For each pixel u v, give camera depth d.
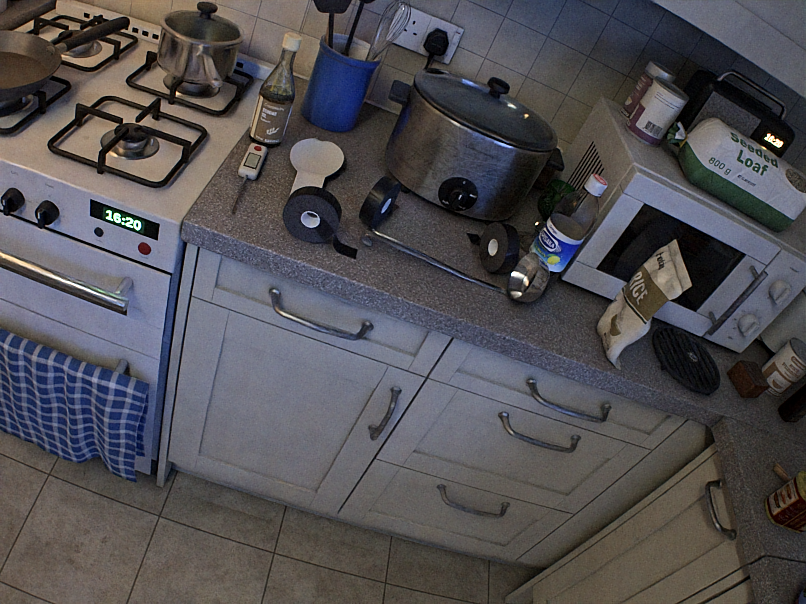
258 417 1.186
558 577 1.346
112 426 1.085
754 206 0.948
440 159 1.013
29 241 0.889
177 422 1.223
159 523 1.362
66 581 1.169
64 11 1.171
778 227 0.966
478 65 1.226
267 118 0.982
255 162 0.954
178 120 1.007
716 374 1.026
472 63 1.224
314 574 1.420
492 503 1.295
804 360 1.008
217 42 1.023
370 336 0.997
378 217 0.954
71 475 1.352
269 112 0.974
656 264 0.907
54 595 1.135
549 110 1.273
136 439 1.167
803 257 0.969
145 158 0.920
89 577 1.199
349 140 1.153
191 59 1.027
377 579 1.470
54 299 0.973
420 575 1.520
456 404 1.077
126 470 1.205
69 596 1.148
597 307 1.054
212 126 1.057
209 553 1.359
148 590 1.235
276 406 1.154
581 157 1.141
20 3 1.116
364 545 1.528
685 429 1.064
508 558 1.474
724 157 0.904
